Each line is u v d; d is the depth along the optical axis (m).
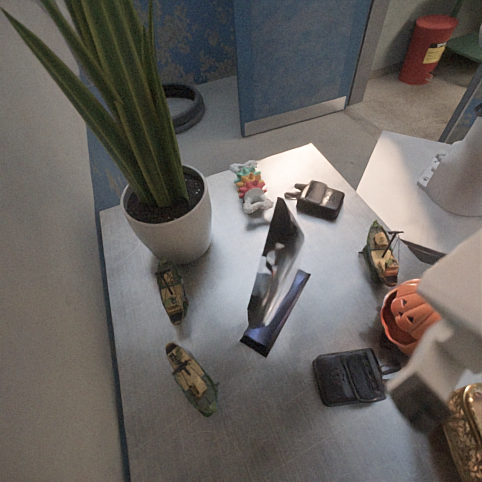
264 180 0.685
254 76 1.896
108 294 0.573
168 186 0.457
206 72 2.744
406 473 0.358
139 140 0.376
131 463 0.384
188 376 0.409
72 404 0.327
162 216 0.476
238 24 1.646
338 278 0.520
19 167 0.396
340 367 0.409
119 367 0.457
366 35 1.983
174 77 2.672
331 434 0.385
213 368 0.446
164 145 0.408
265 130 2.239
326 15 1.767
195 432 0.398
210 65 2.711
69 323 0.383
